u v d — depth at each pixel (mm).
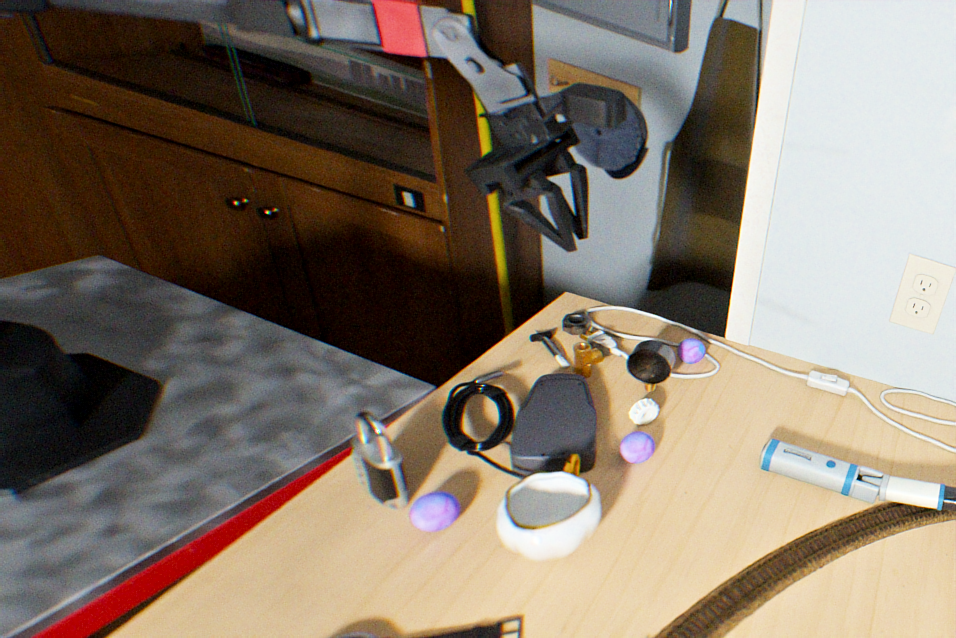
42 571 509
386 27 525
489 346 1883
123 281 771
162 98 1458
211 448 634
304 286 1678
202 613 468
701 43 1662
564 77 1710
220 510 588
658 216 1750
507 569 564
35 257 1577
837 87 753
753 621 594
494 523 596
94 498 564
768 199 825
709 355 903
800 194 826
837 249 863
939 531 758
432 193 1534
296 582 504
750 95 1713
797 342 947
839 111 768
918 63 734
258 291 1706
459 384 686
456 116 1493
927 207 824
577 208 682
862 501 761
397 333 1749
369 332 1754
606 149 1706
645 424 758
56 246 1610
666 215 1765
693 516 670
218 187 1551
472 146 1573
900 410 923
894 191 816
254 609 480
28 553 516
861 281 887
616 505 653
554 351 800
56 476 569
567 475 593
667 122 1775
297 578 507
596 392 776
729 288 2015
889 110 763
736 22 1626
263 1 486
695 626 566
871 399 933
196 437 639
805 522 709
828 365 965
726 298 2061
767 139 784
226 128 1482
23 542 521
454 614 520
